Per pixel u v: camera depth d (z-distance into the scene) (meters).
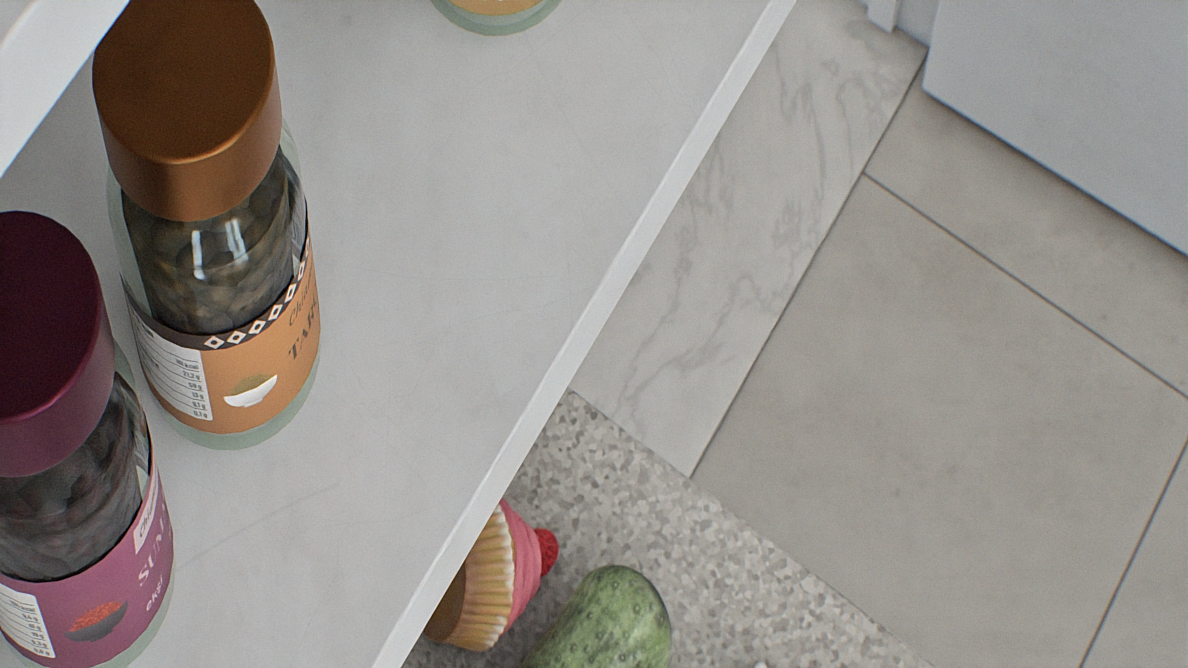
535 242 0.575
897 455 2.222
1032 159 2.350
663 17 0.601
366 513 0.547
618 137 0.587
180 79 0.480
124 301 0.572
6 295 0.461
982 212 2.327
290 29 0.603
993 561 2.175
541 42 0.599
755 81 2.393
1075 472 2.209
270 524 0.547
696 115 0.589
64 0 0.322
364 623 0.536
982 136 2.363
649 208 0.579
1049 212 2.325
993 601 2.159
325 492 0.550
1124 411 2.234
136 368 0.565
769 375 2.261
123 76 0.481
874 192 2.340
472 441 0.554
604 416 1.211
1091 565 2.171
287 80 0.597
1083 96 2.232
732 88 0.602
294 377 0.543
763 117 2.375
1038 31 2.212
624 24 0.601
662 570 1.175
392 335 0.566
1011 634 2.146
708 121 0.595
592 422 1.209
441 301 0.569
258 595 0.540
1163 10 2.094
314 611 0.538
